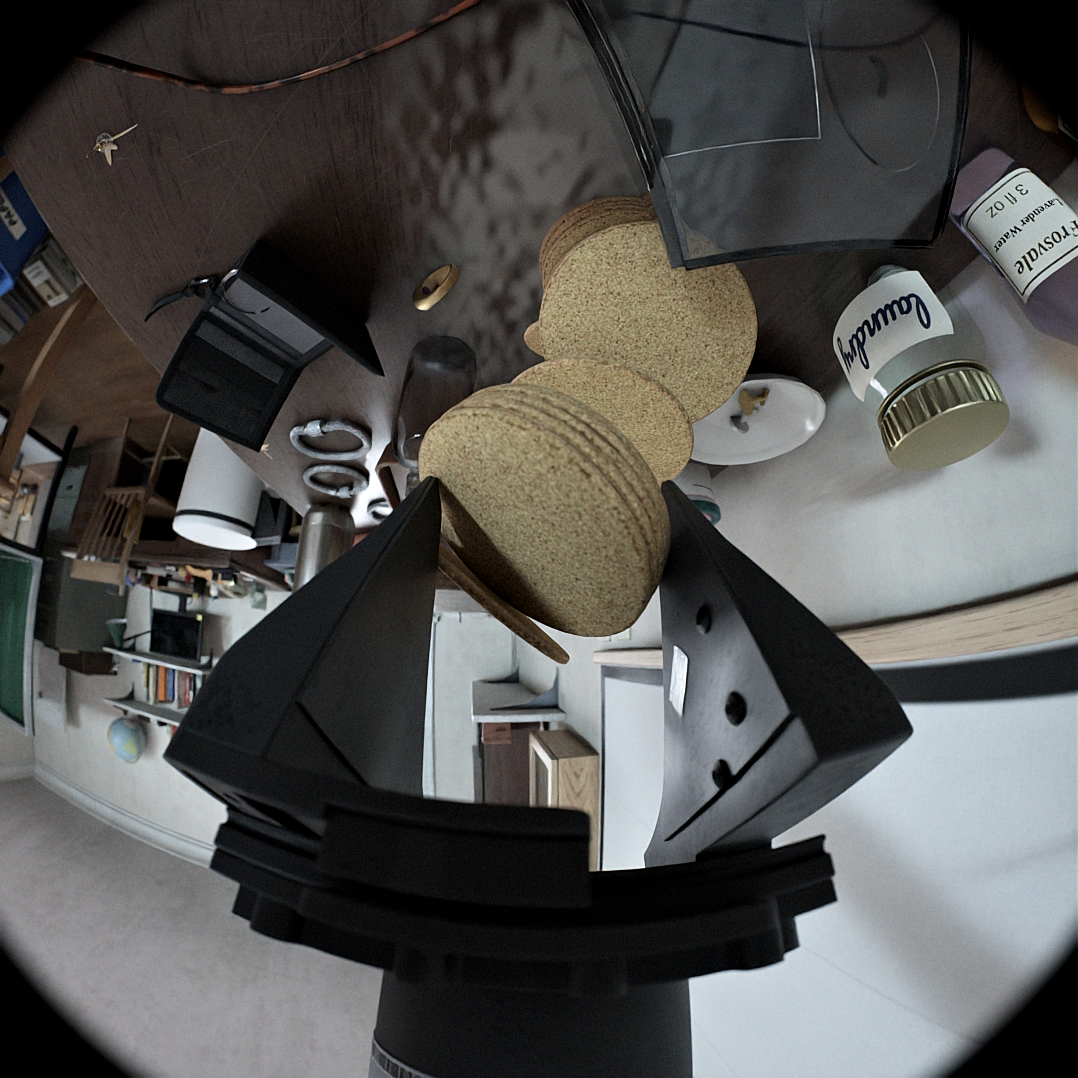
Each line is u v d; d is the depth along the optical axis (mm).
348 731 57
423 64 59
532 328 166
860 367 119
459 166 101
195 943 708
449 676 2155
